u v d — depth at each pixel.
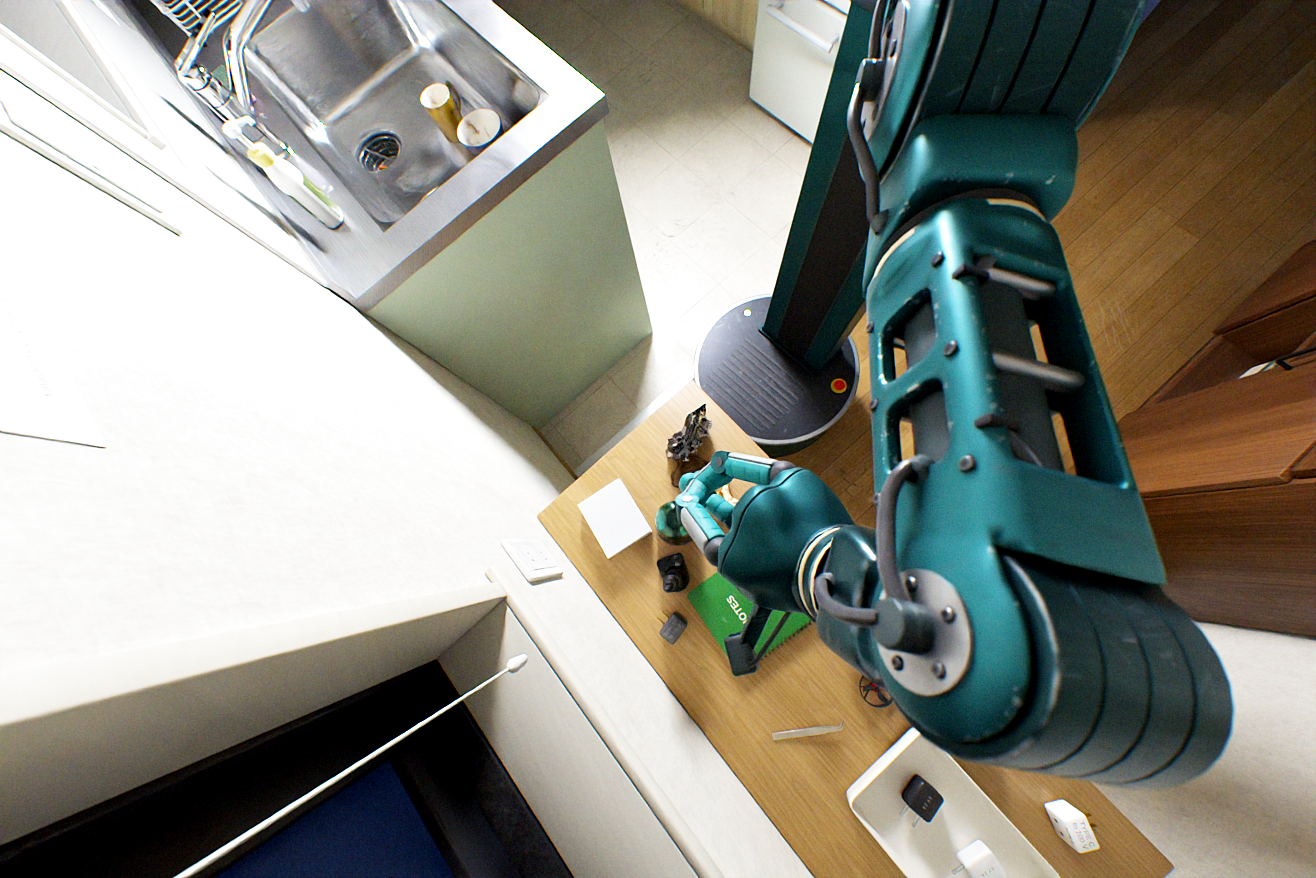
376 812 0.314
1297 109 1.473
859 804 0.578
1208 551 0.874
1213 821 0.729
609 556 0.669
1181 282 1.395
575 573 0.680
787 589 0.221
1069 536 0.108
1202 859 0.702
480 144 1.008
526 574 0.503
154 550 0.190
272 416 0.330
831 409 1.196
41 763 0.138
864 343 1.482
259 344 0.391
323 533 0.283
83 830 0.181
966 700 0.103
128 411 0.229
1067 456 1.324
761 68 1.586
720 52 1.842
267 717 0.237
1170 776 0.098
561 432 1.550
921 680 0.115
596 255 1.067
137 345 0.269
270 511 0.260
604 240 1.046
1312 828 0.644
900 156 0.187
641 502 0.708
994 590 0.104
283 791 0.267
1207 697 0.094
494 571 0.426
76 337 0.236
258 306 0.445
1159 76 1.564
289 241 0.692
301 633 0.209
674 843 0.357
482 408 1.026
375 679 0.324
